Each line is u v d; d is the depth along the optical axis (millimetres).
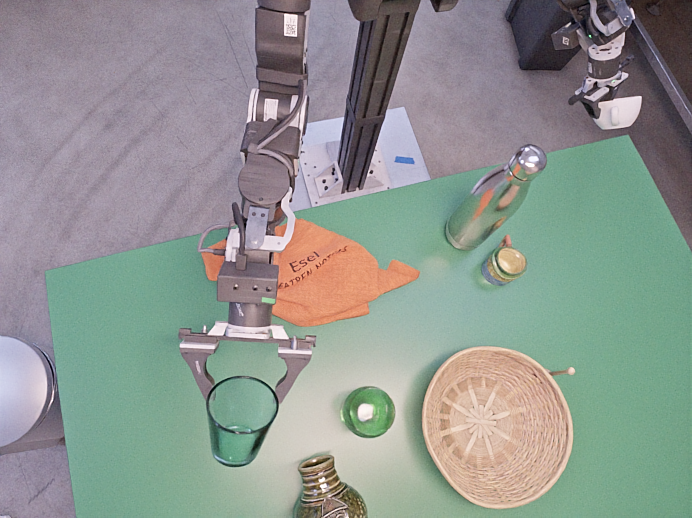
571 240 955
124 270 835
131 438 747
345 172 1098
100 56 1826
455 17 2097
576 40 883
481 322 876
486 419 817
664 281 948
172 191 1672
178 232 1625
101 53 1831
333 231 904
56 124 1709
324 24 1999
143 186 1666
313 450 772
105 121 1734
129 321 807
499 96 1975
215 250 600
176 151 1726
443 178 969
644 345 897
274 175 601
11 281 1507
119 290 822
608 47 868
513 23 2089
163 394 775
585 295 918
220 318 826
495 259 856
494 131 1912
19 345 1070
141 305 818
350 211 921
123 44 1856
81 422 746
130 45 1858
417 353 844
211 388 596
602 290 926
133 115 1755
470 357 801
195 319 821
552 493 790
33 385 1049
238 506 732
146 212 1636
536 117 1961
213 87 1834
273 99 656
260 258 586
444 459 767
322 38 1973
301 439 776
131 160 1694
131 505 716
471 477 767
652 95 2079
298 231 880
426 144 1855
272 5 563
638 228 983
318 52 1946
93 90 1772
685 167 1966
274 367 809
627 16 783
